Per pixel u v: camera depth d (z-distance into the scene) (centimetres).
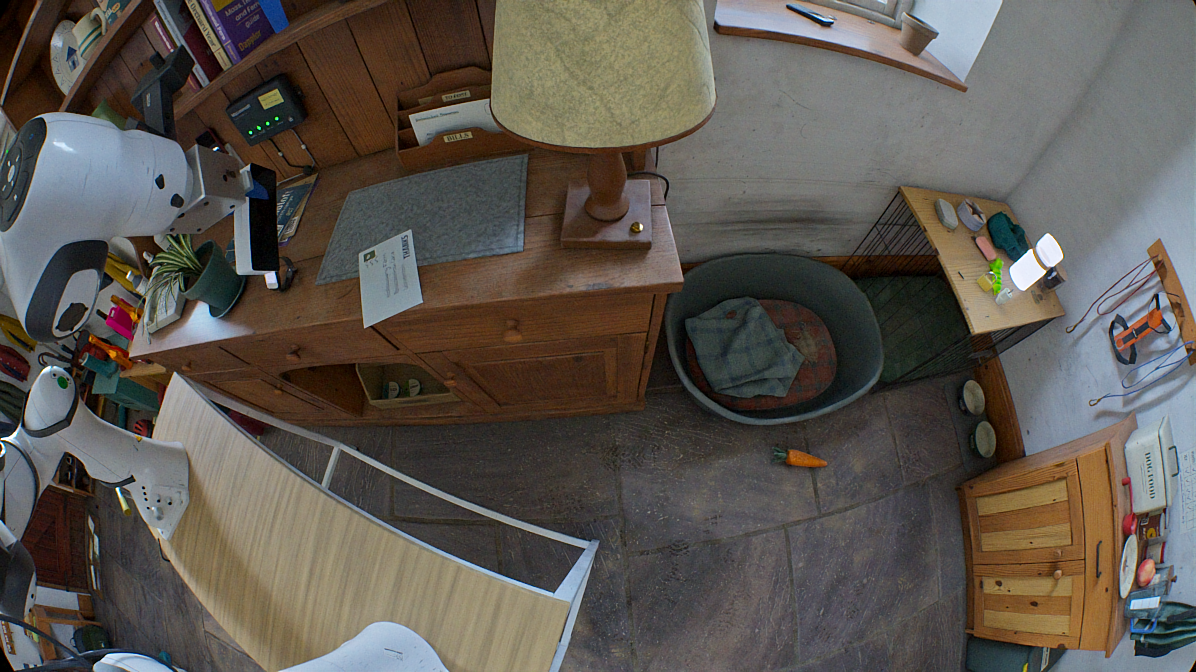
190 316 58.9
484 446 130.5
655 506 119.8
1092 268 58.4
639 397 121.8
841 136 84.9
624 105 30.5
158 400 127.8
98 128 6.4
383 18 47.4
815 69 67.1
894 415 126.9
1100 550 29.7
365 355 76.0
